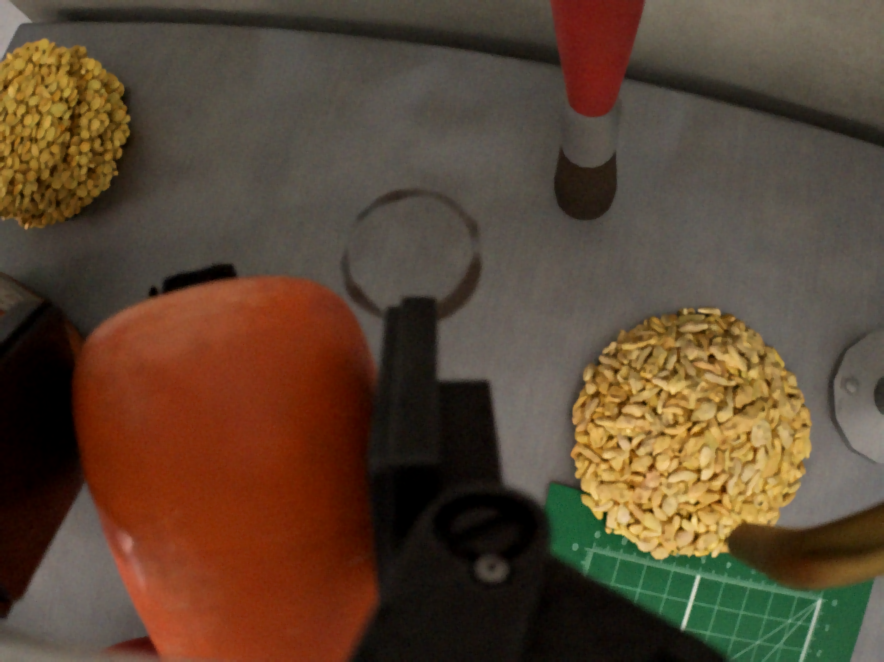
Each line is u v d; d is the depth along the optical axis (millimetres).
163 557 84
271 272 281
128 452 84
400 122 286
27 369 88
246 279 97
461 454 79
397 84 290
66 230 304
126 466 84
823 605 218
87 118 279
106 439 85
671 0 232
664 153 265
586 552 237
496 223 270
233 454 84
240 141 297
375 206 280
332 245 279
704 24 239
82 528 272
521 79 282
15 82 271
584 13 139
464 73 286
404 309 94
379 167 283
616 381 240
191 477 83
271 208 287
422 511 62
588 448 237
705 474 215
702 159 262
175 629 86
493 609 52
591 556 237
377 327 269
